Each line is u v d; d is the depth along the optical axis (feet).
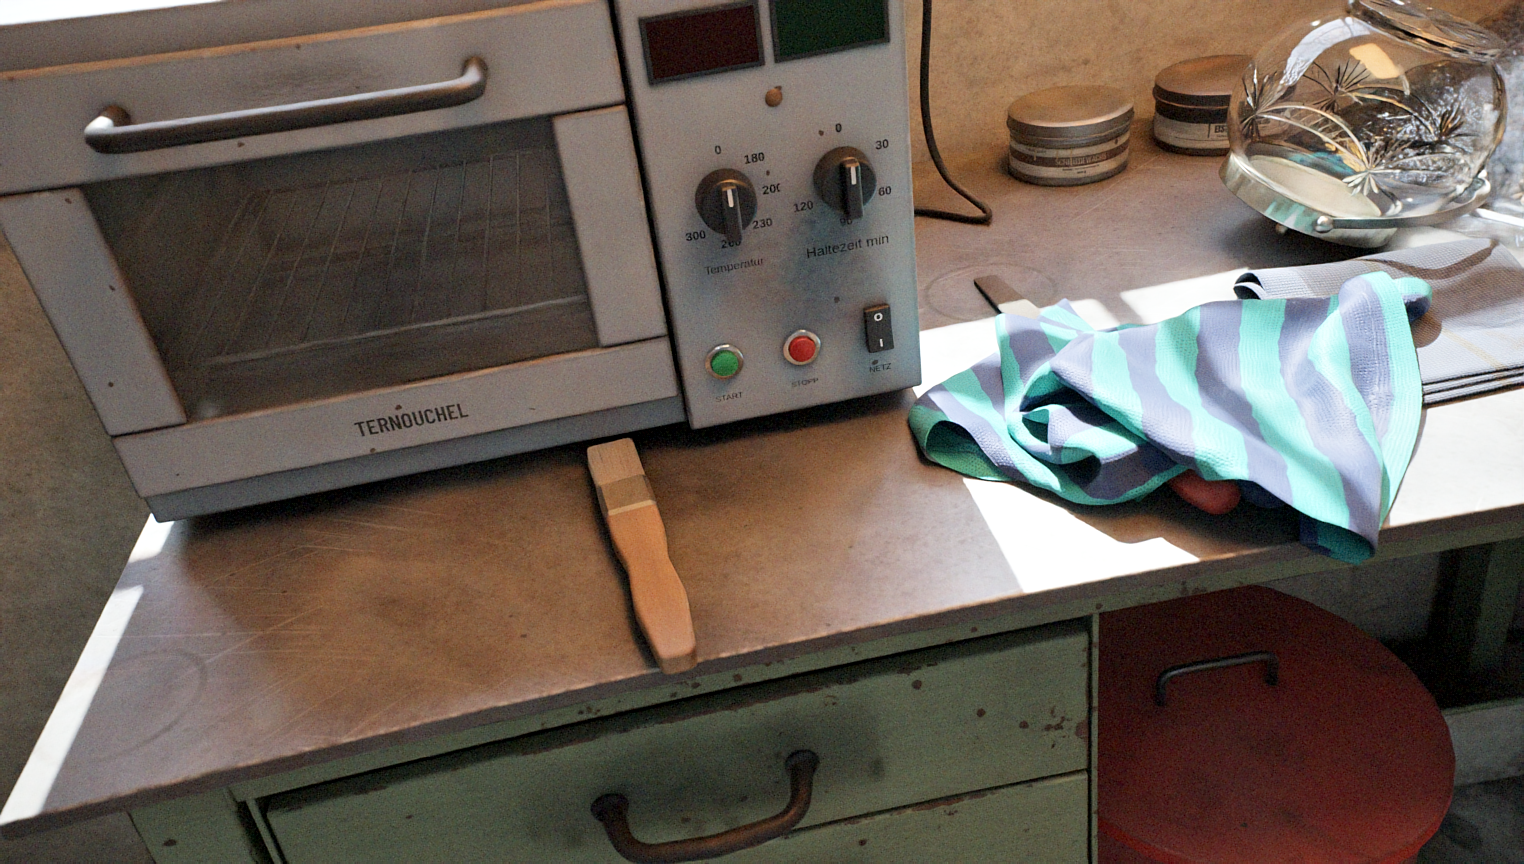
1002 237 3.152
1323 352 2.321
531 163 3.196
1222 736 3.105
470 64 1.961
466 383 2.293
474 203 3.225
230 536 2.415
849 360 2.405
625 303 2.263
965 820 2.388
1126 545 2.052
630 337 2.300
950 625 2.131
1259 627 3.427
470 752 2.135
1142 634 3.444
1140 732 3.151
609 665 1.954
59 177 2.000
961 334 2.741
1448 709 4.237
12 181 1.993
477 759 2.119
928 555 2.089
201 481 2.307
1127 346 2.414
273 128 1.864
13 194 2.010
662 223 2.195
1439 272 2.626
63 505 3.852
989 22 3.559
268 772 1.900
